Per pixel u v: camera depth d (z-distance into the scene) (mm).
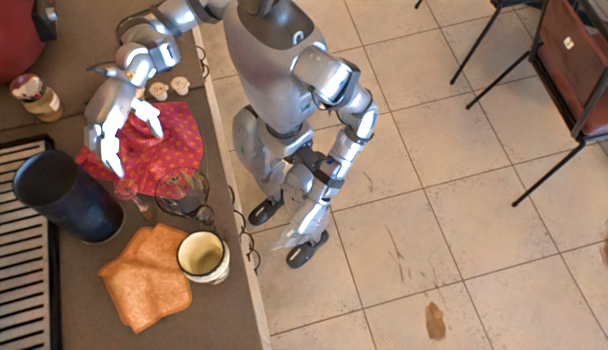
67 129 1008
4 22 929
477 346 1654
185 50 1100
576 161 1970
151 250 860
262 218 1851
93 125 786
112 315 835
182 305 839
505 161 1975
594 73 1287
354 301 1727
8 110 1031
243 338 814
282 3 797
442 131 2044
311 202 1055
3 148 947
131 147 950
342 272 1775
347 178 1950
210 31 2315
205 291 851
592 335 1667
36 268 839
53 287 832
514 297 1727
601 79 1265
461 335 1671
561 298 1724
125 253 883
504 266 1778
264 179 1608
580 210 1873
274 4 781
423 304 1720
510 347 1651
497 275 1763
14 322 799
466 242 1821
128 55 752
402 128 2054
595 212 1869
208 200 930
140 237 896
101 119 740
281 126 1024
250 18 843
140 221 913
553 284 1746
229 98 2138
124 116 757
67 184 854
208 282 823
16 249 855
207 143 988
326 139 2035
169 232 896
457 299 1726
